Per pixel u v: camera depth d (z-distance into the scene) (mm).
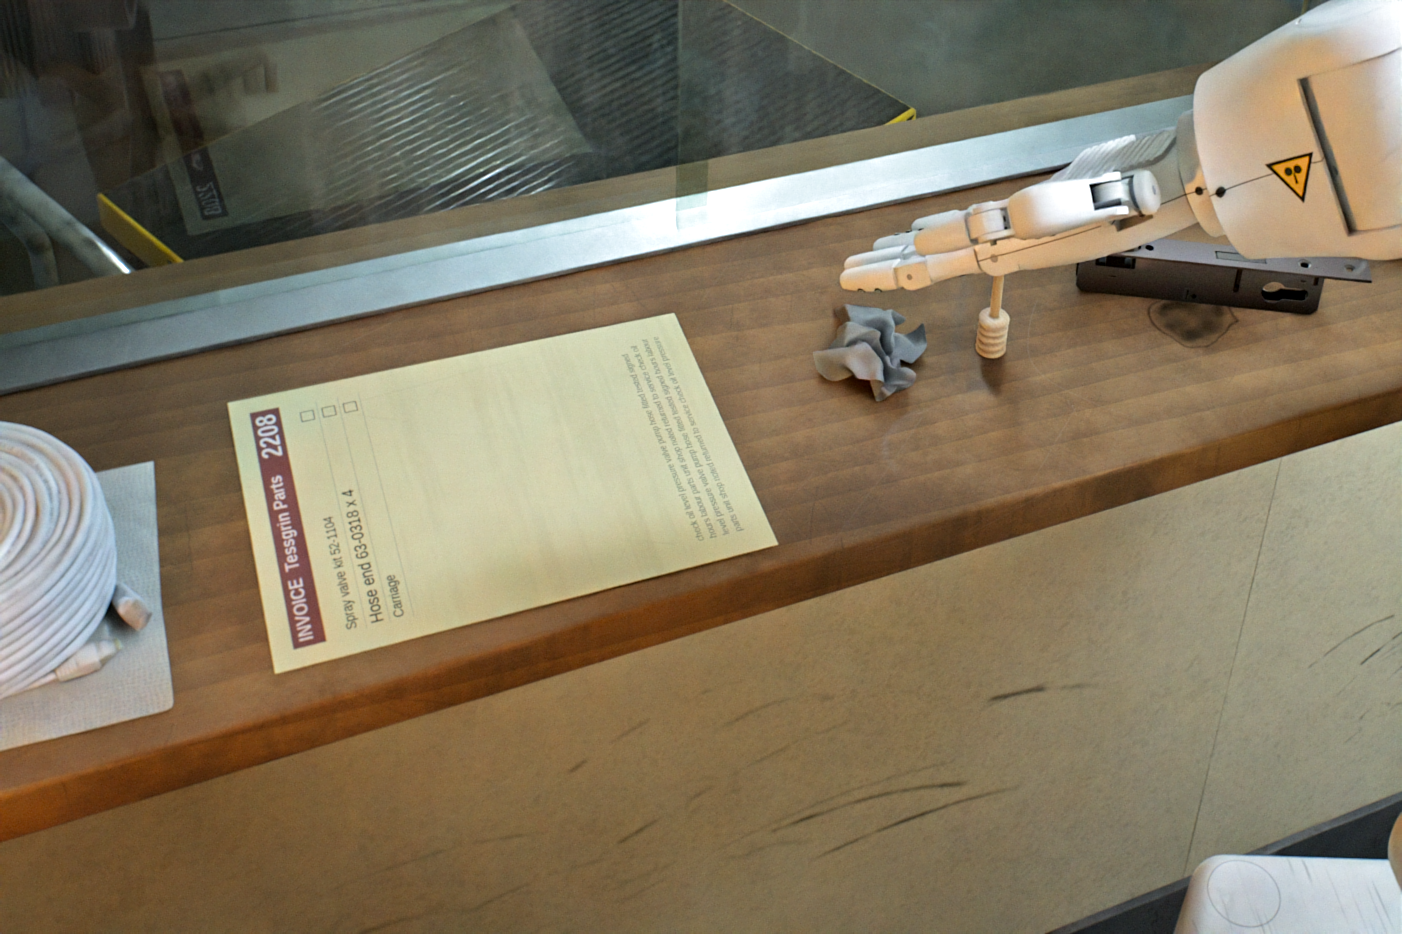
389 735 1408
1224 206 824
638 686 1502
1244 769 1981
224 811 1374
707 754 1582
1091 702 1793
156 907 1393
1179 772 1927
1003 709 1736
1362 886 1714
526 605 1066
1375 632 1957
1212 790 1974
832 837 1720
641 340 1250
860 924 1812
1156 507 1682
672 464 1164
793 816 1678
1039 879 1913
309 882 1450
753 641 1535
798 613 1542
